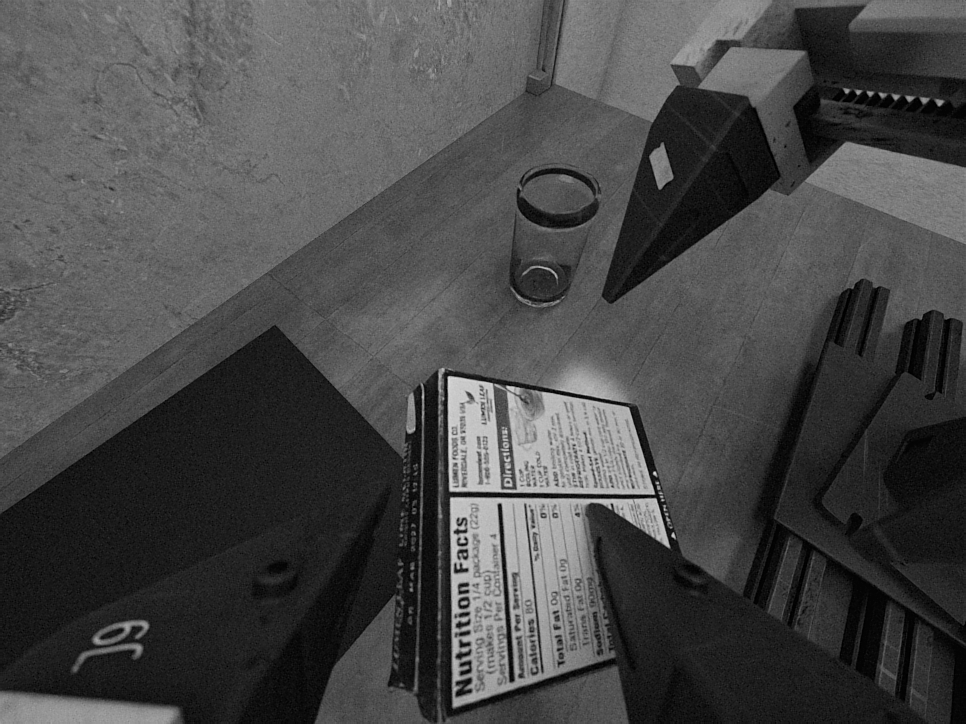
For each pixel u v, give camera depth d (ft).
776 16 0.314
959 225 2.468
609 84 3.233
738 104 0.285
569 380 1.206
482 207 1.624
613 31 2.869
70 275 0.943
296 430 1.086
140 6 0.792
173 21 0.844
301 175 1.304
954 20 0.198
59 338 0.997
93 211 0.912
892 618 0.819
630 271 0.362
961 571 0.827
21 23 0.687
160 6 0.815
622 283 0.370
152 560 0.913
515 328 1.304
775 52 0.289
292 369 1.187
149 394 1.146
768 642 0.168
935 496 0.179
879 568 0.851
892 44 0.228
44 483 1.009
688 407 1.168
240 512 0.972
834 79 0.347
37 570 0.896
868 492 0.908
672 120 0.335
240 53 0.975
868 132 0.279
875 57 0.242
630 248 0.362
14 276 0.862
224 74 0.972
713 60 0.349
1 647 0.822
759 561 0.933
